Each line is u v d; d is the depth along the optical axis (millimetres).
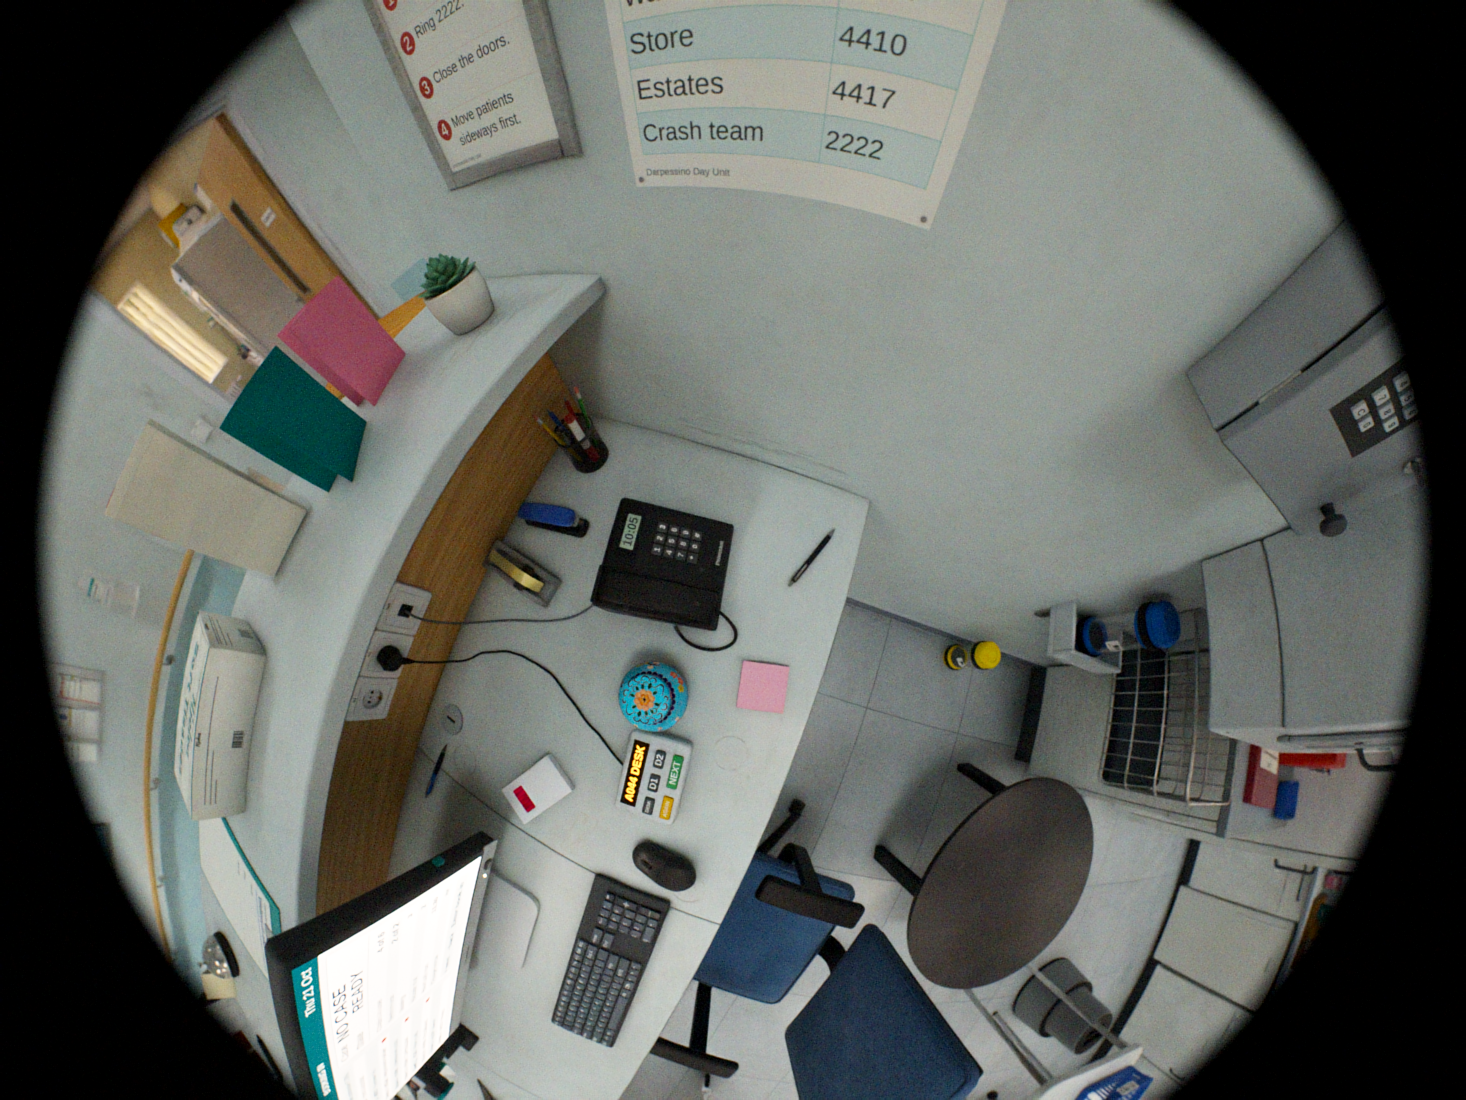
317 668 178
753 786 455
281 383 150
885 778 1063
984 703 1139
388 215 823
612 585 465
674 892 390
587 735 479
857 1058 213
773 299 326
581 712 491
